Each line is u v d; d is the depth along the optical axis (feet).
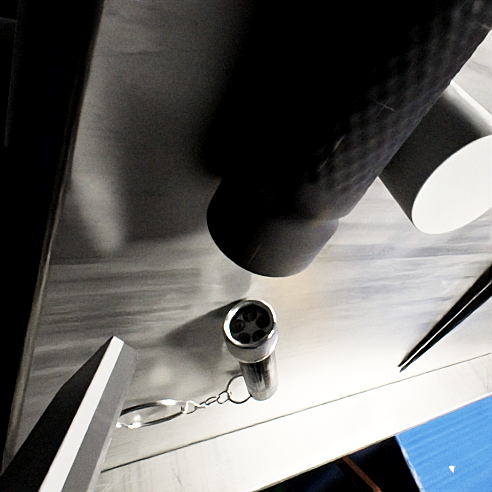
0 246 3.537
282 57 0.313
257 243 0.299
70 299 0.377
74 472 0.227
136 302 0.418
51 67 1.195
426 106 0.263
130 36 0.258
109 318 0.416
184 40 0.274
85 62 0.258
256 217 0.293
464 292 0.807
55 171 0.300
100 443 0.254
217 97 0.311
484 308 0.928
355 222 0.494
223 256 0.430
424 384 1.025
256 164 0.282
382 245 0.556
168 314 0.453
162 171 0.332
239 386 0.644
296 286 0.529
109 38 0.254
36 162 5.255
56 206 0.313
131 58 0.267
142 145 0.309
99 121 0.284
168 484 0.648
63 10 1.277
